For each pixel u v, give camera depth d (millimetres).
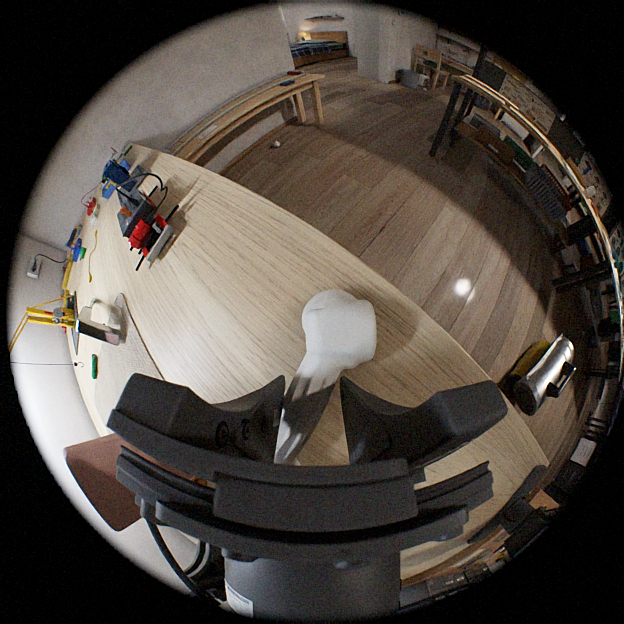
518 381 622
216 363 162
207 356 164
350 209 967
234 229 175
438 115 1017
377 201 958
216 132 577
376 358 150
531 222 830
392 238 929
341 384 136
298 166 1035
